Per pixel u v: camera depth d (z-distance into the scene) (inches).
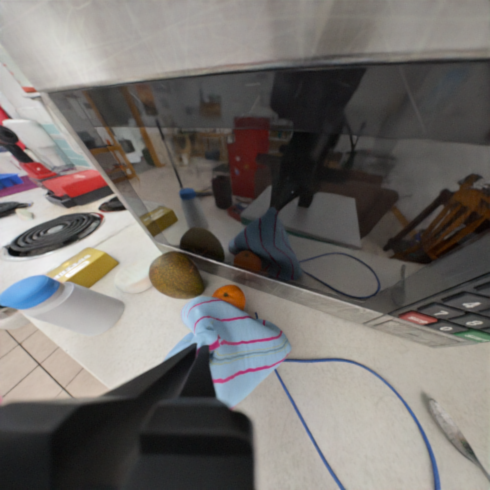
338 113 2.46
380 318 6.65
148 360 6.95
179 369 2.88
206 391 2.07
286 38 2.06
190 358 3.31
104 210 17.84
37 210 18.01
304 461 4.86
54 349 34.90
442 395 6.05
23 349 34.67
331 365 6.90
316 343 7.60
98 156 5.53
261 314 8.73
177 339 7.67
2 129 15.68
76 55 3.17
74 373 31.68
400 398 5.92
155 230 8.49
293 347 7.47
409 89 2.01
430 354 7.17
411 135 2.33
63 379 30.85
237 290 8.09
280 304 9.20
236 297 7.69
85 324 6.86
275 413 5.73
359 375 6.61
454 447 4.77
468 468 4.69
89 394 29.29
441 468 4.70
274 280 7.67
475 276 3.61
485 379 6.41
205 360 2.92
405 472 4.66
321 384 6.39
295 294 7.89
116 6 2.40
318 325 8.27
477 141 2.11
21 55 3.61
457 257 3.45
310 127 2.74
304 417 5.65
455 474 4.61
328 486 4.50
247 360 5.86
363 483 4.53
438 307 4.74
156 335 7.78
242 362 5.71
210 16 2.14
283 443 5.16
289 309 8.96
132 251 12.51
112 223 15.83
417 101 2.06
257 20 2.03
